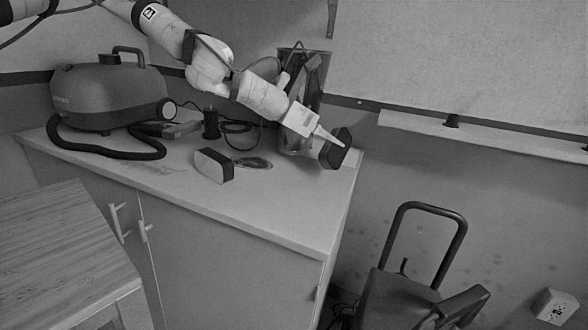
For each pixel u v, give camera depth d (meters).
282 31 0.882
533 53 0.648
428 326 0.705
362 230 1.063
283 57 0.661
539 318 0.864
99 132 0.849
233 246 0.569
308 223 0.520
